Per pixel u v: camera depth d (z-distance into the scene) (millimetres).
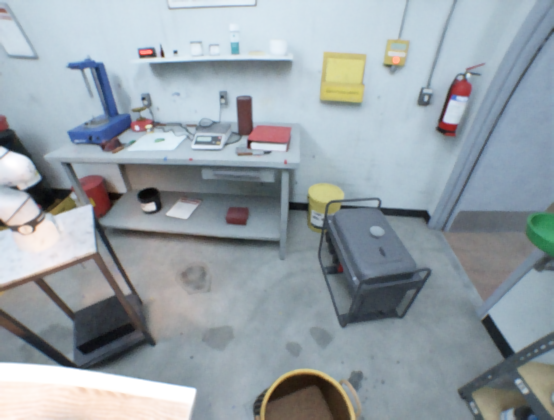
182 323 1622
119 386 578
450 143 2042
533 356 915
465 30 1563
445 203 2200
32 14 1730
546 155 1832
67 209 2540
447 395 1267
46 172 2610
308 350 1493
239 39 1638
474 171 1955
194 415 1202
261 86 1931
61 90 2045
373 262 1372
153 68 1814
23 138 2370
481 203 2124
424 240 2263
